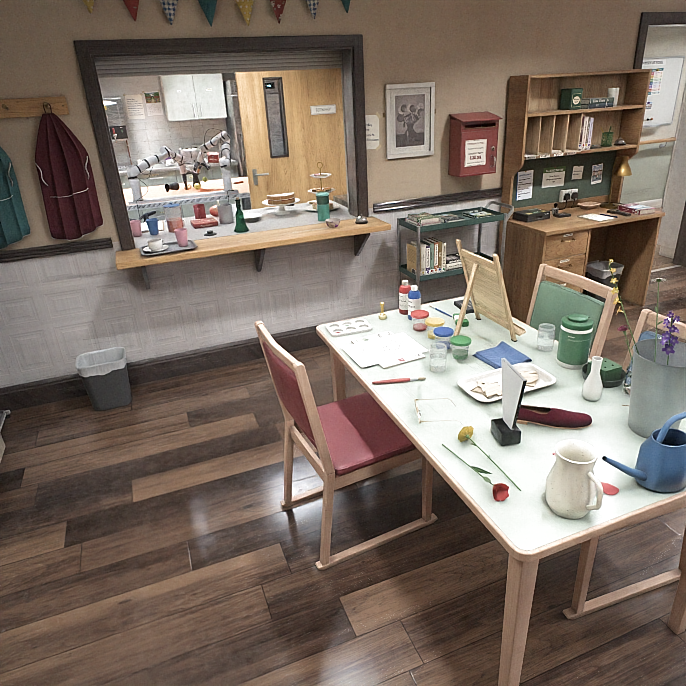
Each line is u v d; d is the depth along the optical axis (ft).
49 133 9.497
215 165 23.605
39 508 8.407
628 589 6.484
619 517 4.362
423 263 12.250
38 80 9.280
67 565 7.344
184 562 7.291
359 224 11.802
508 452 5.188
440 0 11.235
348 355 7.235
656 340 5.306
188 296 11.649
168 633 6.337
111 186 10.246
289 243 11.003
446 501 8.106
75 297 10.820
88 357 11.023
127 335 11.486
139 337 11.596
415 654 5.956
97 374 10.566
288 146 17.468
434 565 7.041
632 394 5.273
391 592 6.699
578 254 12.975
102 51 9.402
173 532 7.804
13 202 9.675
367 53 11.102
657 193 24.526
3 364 10.801
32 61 9.152
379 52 11.182
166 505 8.327
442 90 11.986
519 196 13.646
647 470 4.561
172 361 12.003
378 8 10.851
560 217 13.397
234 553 7.391
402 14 11.063
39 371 11.106
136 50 9.577
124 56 9.648
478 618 6.316
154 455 9.508
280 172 17.688
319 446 6.280
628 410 5.733
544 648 5.945
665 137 23.462
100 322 11.181
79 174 9.911
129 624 6.472
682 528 7.403
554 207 13.736
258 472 8.941
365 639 6.146
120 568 7.252
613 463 4.340
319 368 12.165
